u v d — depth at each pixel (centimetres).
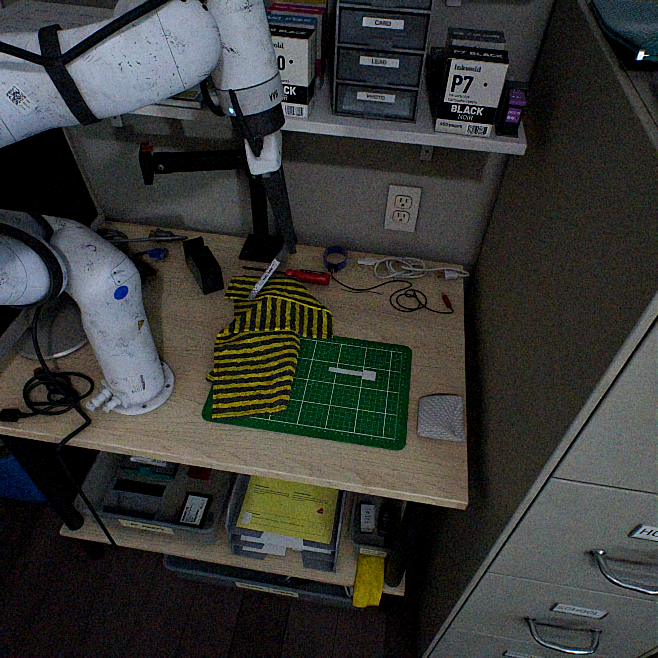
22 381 98.3
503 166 109.1
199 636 136.7
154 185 125.9
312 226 127.1
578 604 88.9
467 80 74.7
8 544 150.9
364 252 130.2
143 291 115.8
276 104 60.6
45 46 44.6
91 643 134.8
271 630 138.1
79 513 133.0
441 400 94.8
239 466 88.1
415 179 114.2
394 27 73.3
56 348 102.4
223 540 133.6
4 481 148.2
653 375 48.6
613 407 52.6
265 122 61.5
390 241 126.7
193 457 88.8
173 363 102.4
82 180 110.0
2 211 72.5
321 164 115.2
